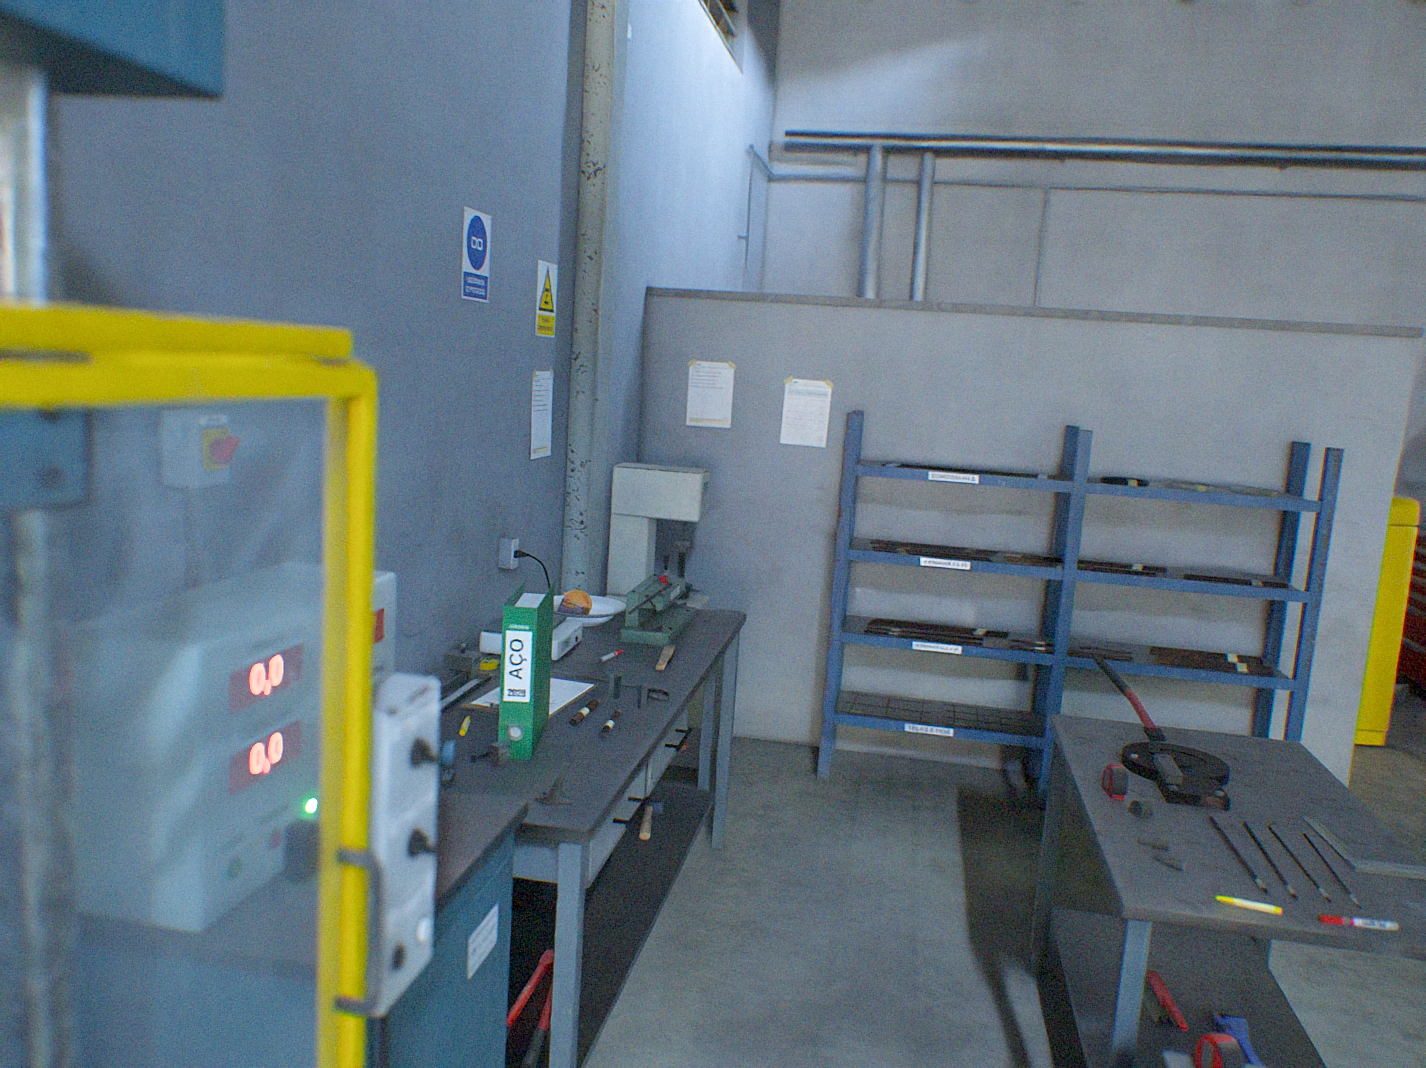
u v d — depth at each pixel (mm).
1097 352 4873
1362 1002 3371
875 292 8395
